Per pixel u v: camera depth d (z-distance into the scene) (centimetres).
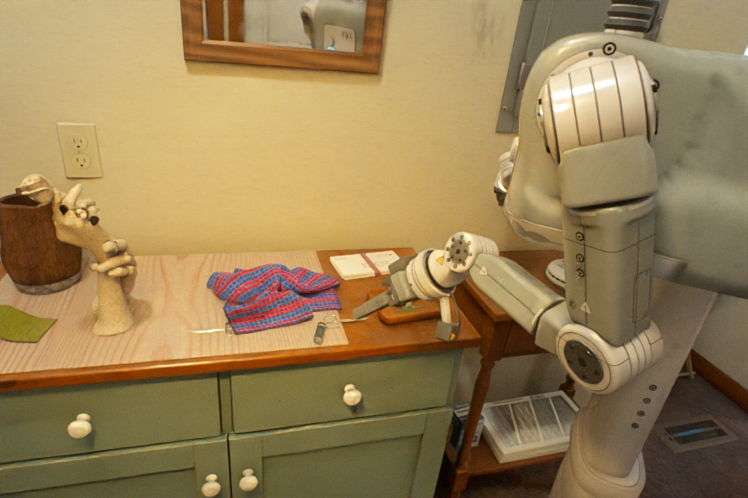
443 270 60.3
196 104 97.0
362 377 88.4
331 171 111.2
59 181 96.6
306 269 100.2
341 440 93.8
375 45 99.0
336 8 94.5
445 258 60.0
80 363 72.3
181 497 90.5
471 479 156.6
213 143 101.3
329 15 94.8
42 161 94.1
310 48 96.9
